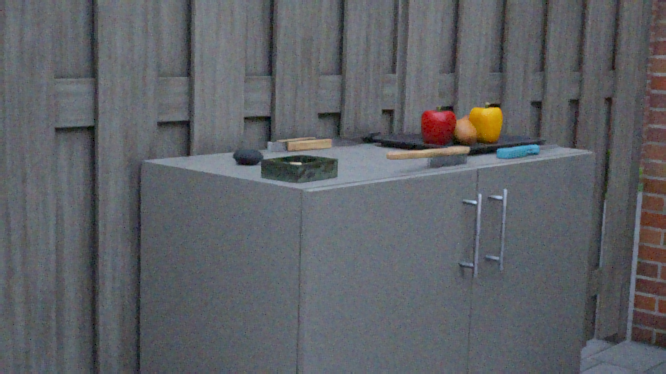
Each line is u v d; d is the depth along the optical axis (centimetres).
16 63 179.4
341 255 178.4
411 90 264.3
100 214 196.7
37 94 183.2
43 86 183.9
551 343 239.1
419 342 199.2
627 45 350.9
